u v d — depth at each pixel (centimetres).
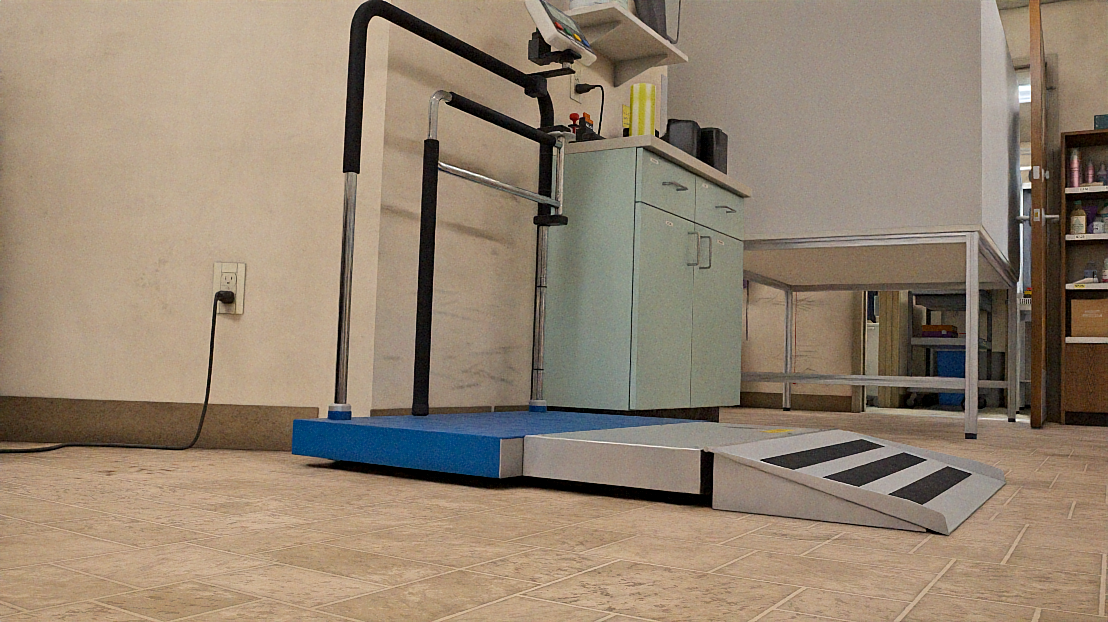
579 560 98.4
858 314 561.2
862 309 561.8
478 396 241.2
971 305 333.6
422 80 221.9
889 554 106.7
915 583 91.6
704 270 287.2
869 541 115.1
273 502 130.5
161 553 93.5
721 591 86.2
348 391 206.6
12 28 205.6
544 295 245.0
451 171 204.3
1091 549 112.6
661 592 85.1
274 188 207.9
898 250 391.2
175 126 207.0
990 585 91.4
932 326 716.3
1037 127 421.8
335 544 102.2
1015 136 471.9
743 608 80.1
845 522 128.3
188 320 204.9
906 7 350.0
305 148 208.9
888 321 675.9
